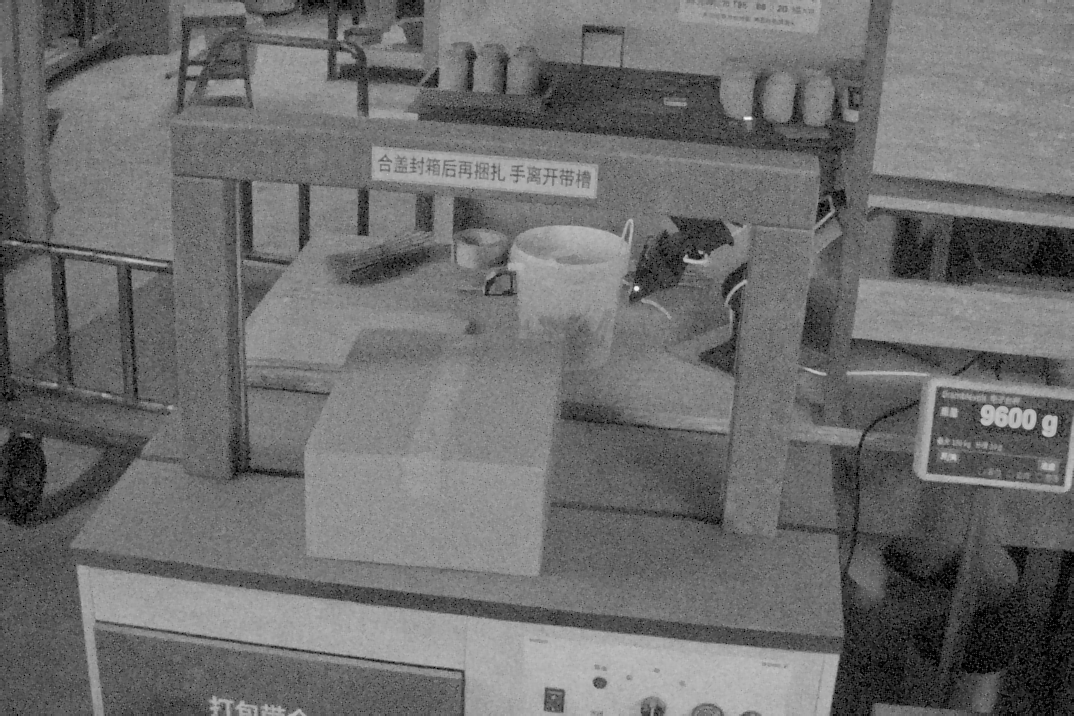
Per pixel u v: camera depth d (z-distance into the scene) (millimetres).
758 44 4607
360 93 4097
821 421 2523
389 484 2052
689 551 2177
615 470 2387
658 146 2060
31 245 3360
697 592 2080
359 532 2085
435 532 2076
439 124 2105
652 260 2608
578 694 2104
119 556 2086
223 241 2138
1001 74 2277
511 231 4943
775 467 2170
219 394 2233
